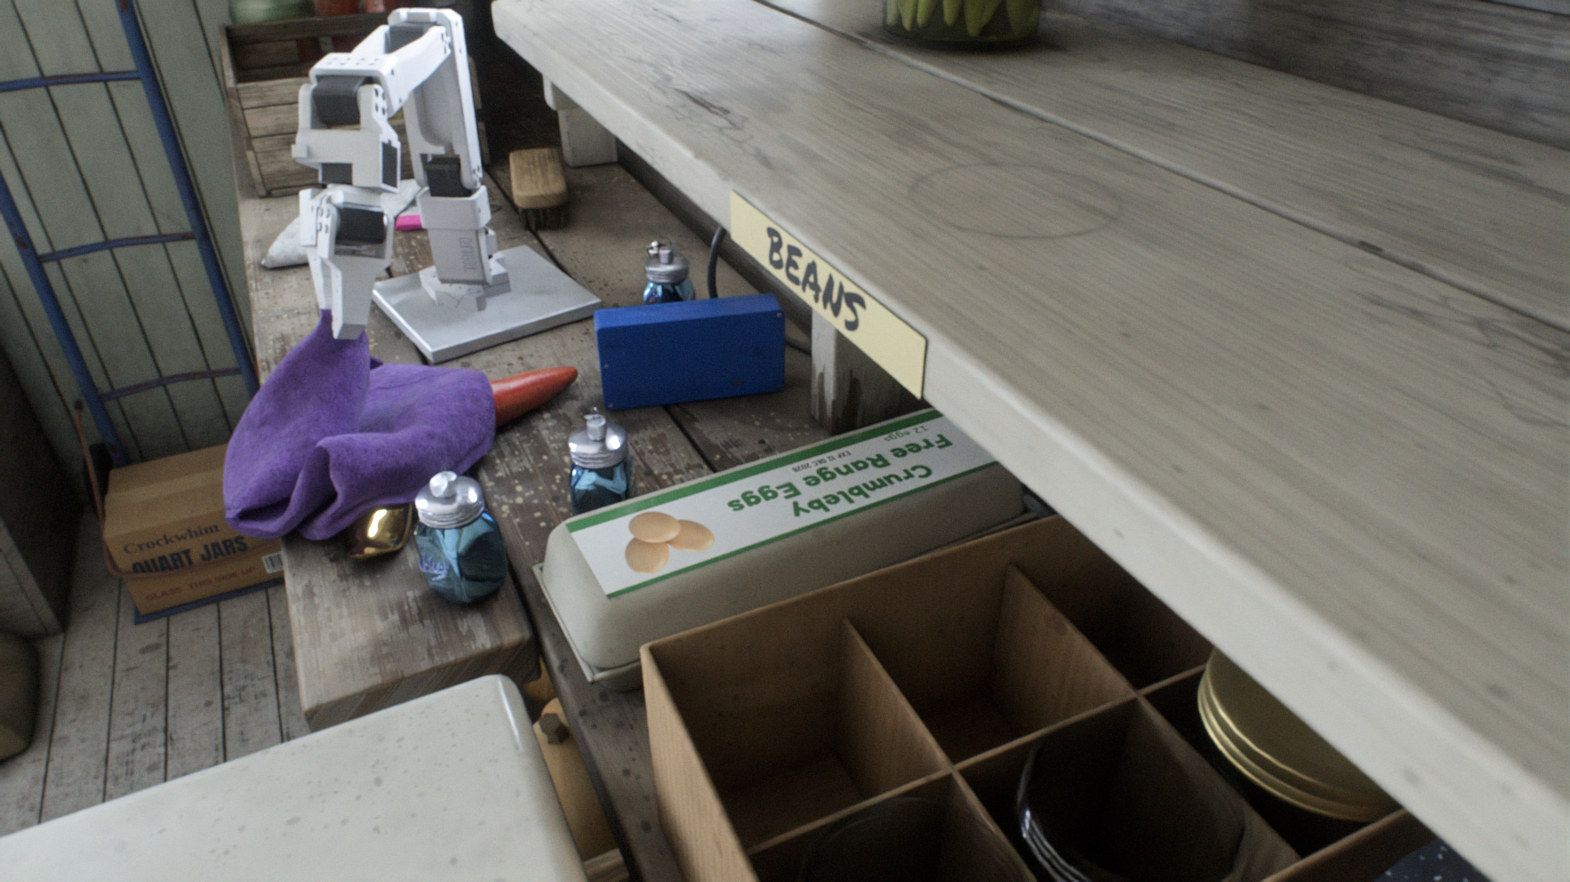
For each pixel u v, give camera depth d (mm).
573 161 1308
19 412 1916
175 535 1808
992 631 533
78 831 426
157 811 434
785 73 424
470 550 603
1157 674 571
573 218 1170
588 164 1319
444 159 871
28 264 1697
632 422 805
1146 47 466
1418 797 142
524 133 1442
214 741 1627
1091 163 328
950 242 273
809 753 519
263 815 433
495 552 622
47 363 1978
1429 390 208
